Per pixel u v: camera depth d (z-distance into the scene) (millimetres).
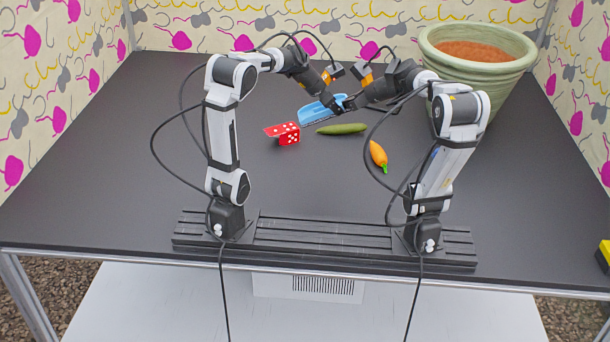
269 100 1847
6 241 1261
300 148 1606
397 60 1180
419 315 1818
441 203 1135
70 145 1593
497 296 1894
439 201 1133
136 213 1349
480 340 1742
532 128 1729
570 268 1225
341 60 2128
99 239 1270
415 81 1079
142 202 1384
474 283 1243
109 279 1921
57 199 1388
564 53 1791
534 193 1450
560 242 1295
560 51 1824
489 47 1746
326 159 1562
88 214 1342
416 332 1761
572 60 1727
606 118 1489
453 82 997
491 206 1401
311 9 2002
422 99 1876
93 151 1570
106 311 1805
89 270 2248
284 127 1610
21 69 1415
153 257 1253
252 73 1030
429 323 1792
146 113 1756
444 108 912
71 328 1747
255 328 1760
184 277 1935
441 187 1068
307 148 1607
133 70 2015
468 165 1552
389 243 1224
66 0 1622
